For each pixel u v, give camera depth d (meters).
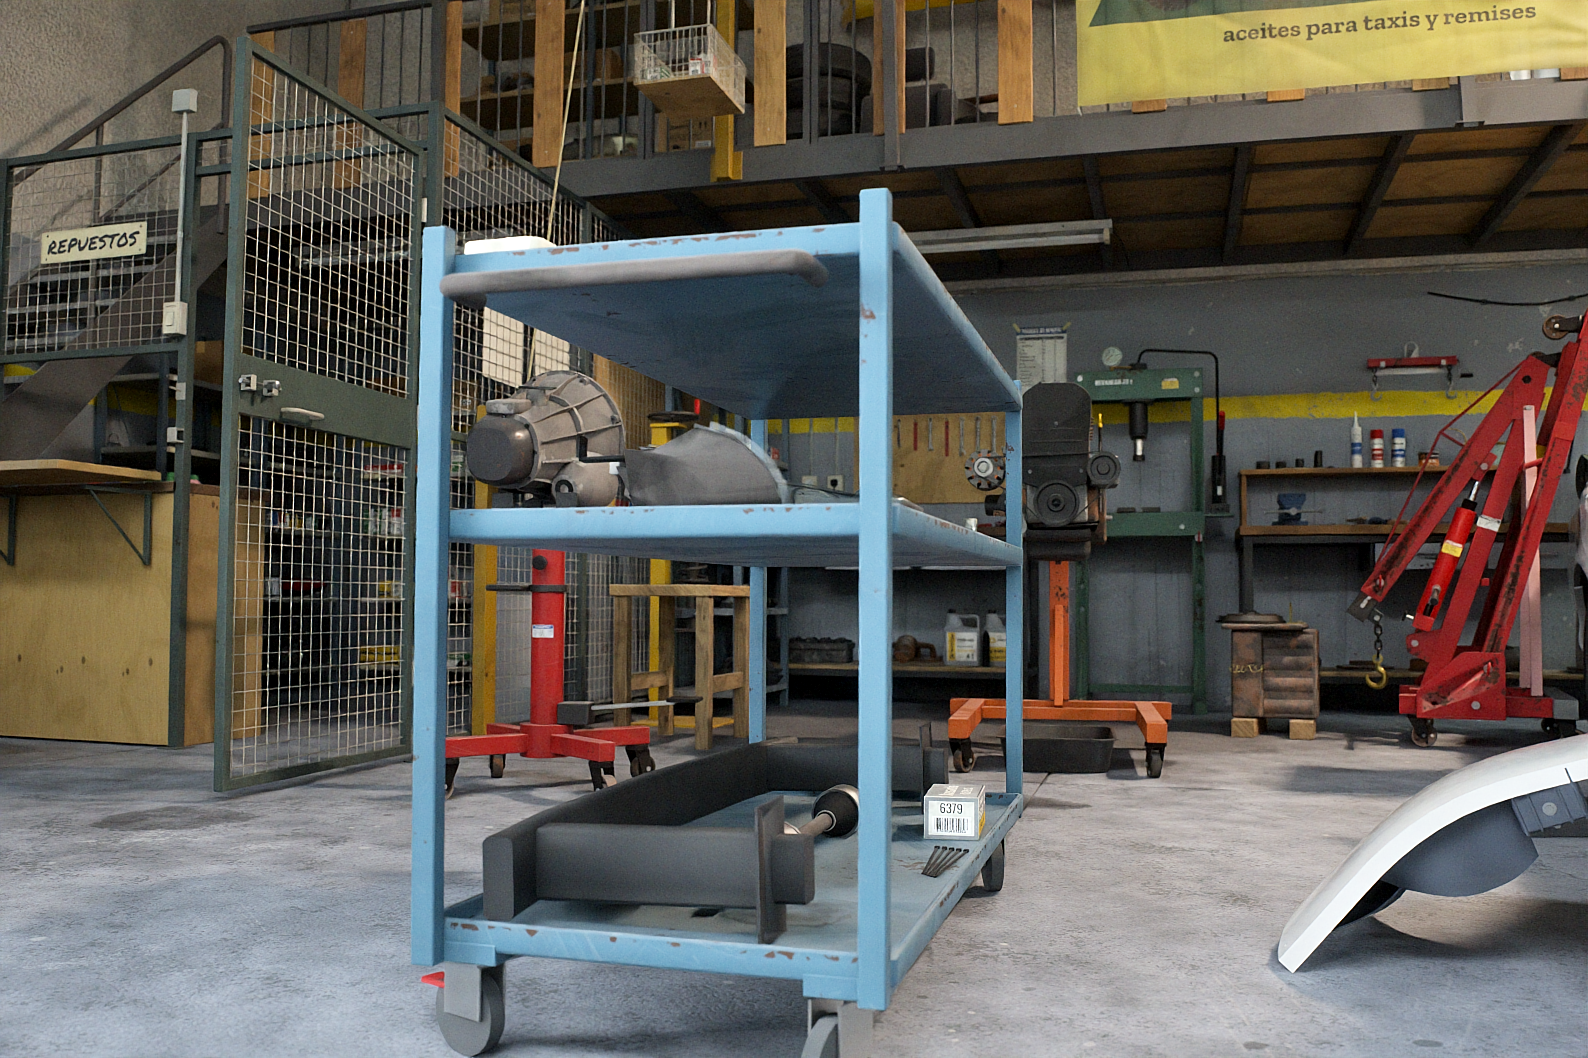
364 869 2.603
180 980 1.821
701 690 4.773
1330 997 1.776
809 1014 1.388
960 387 2.279
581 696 5.476
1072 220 6.481
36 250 6.189
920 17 7.501
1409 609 6.634
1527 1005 1.724
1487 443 5.061
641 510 1.459
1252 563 6.381
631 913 1.637
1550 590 6.452
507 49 8.053
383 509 7.886
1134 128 5.121
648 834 1.542
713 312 1.694
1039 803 3.526
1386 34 4.808
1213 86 4.974
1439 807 1.839
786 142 5.535
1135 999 1.777
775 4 5.566
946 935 2.126
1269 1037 1.614
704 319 1.737
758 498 1.519
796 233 1.424
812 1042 1.364
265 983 1.817
